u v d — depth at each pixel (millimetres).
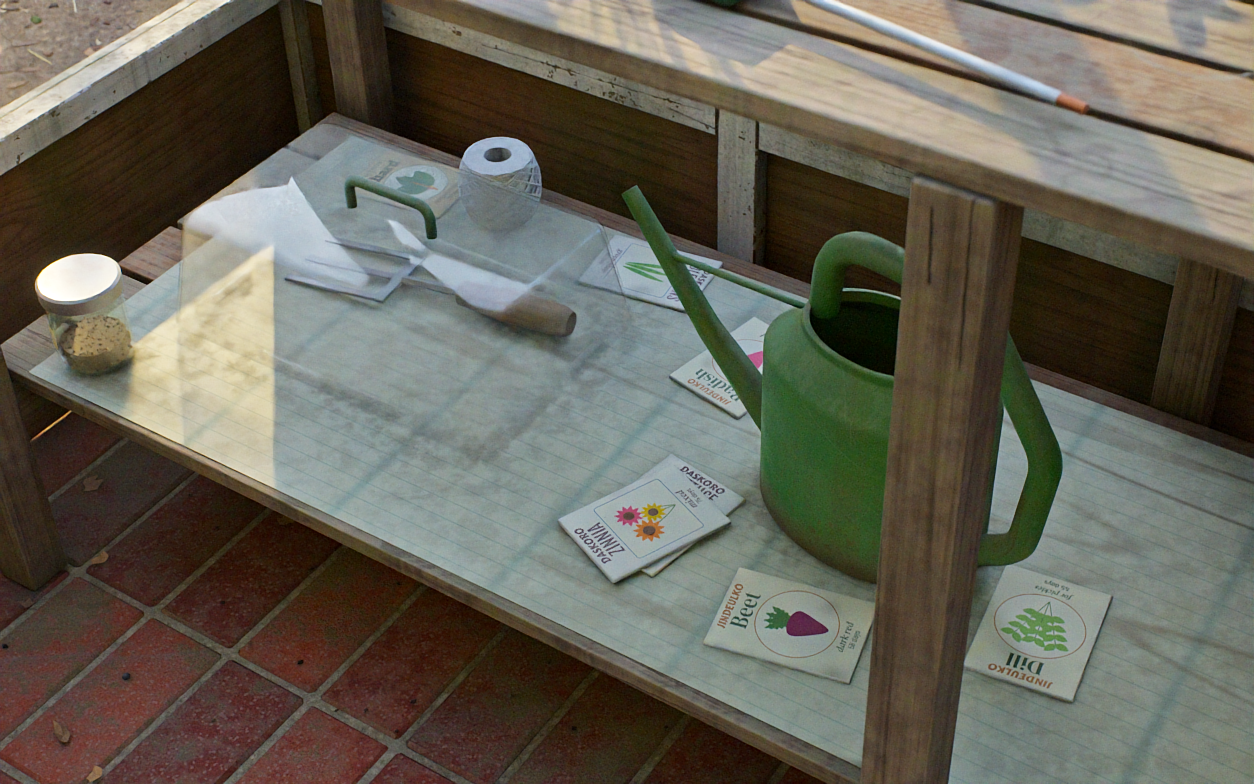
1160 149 878
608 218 1818
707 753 1608
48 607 1761
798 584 1426
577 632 1398
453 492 1519
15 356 1673
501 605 1422
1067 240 1614
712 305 1704
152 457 1921
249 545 1820
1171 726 1315
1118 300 1643
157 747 1628
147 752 1624
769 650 1375
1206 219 833
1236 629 1384
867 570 1417
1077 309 1674
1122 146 881
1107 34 967
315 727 1643
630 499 1497
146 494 1878
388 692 1670
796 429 1387
